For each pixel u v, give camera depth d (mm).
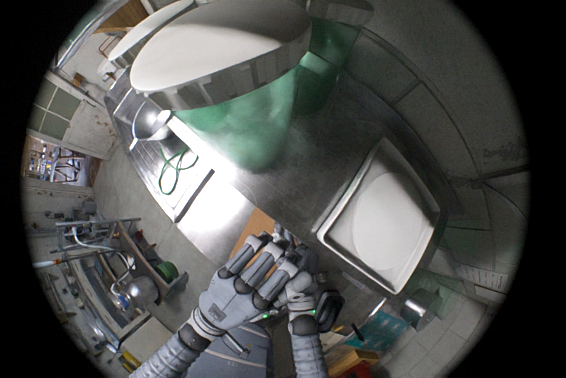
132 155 600
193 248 1411
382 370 308
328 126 213
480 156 76
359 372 315
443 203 200
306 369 166
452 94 74
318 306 504
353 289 535
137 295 685
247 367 346
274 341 929
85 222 590
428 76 89
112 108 701
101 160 1524
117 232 1003
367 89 183
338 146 209
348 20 55
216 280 200
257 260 223
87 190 1300
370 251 181
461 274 232
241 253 229
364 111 218
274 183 203
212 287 201
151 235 1415
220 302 193
